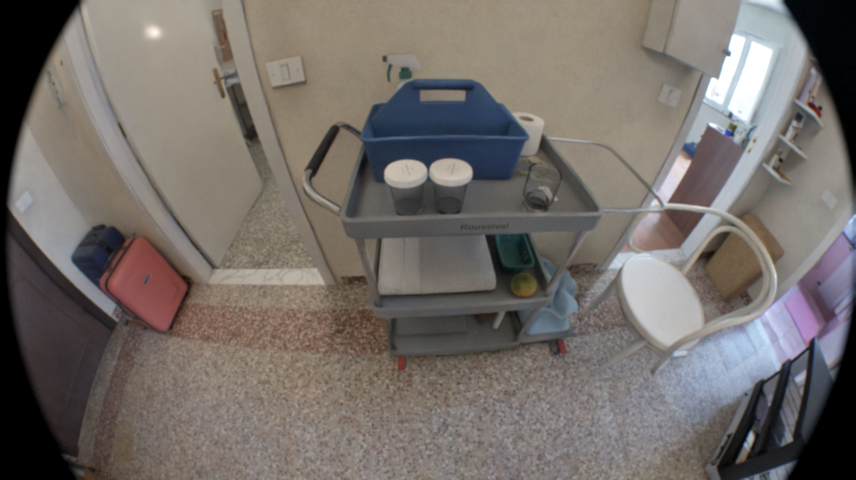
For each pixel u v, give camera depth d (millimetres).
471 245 860
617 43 578
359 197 587
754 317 428
